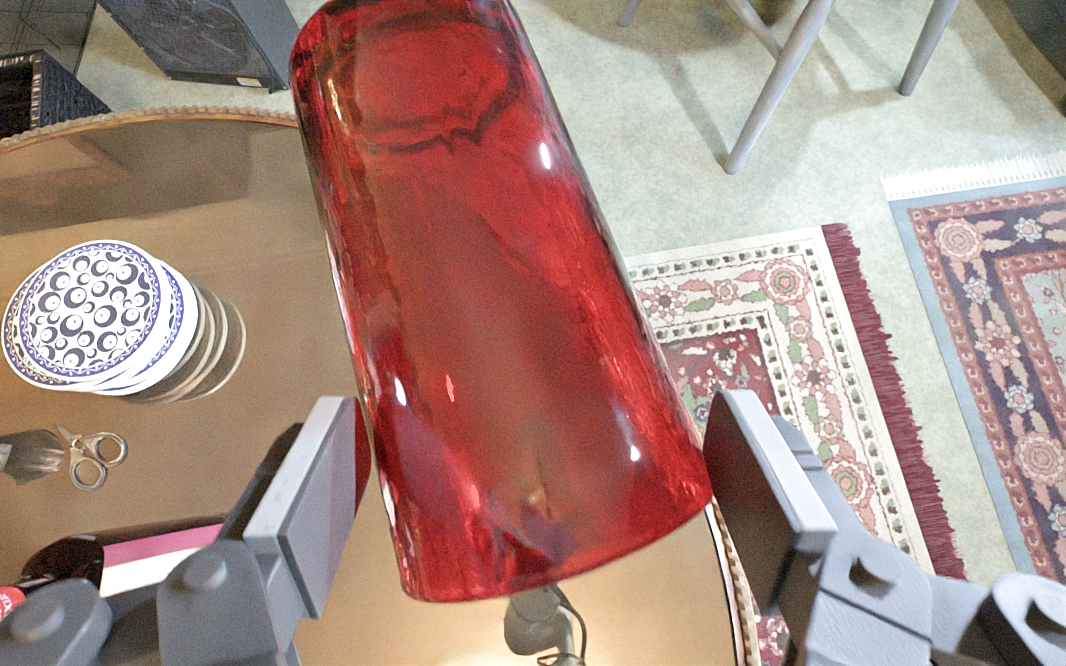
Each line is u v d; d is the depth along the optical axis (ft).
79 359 1.123
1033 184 3.760
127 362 1.121
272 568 0.256
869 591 0.221
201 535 1.047
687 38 4.160
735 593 1.144
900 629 0.207
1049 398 3.392
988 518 3.247
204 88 4.147
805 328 3.541
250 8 3.532
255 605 0.222
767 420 0.321
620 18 4.137
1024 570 3.149
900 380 3.454
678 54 4.125
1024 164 3.820
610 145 3.942
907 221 3.713
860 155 3.875
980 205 3.730
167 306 1.160
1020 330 3.505
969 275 3.606
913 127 3.922
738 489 0.320
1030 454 3.310
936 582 0.241
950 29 4.125
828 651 0.200
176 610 0.221
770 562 0.277
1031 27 4.113
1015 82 3.996
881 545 0.240
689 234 3.752
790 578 0.267
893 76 4.033
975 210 3.722
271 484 0.286
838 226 3.713
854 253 3.669
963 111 3.945
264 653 0.205
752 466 0.298
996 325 3.517
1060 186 3.752
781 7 4.212
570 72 4.107
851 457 3.330
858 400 3.416
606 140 3.953
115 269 1.172
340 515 0.329
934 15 3.369
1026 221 3.693
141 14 3.733
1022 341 3.486
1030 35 4.095
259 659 0.202
